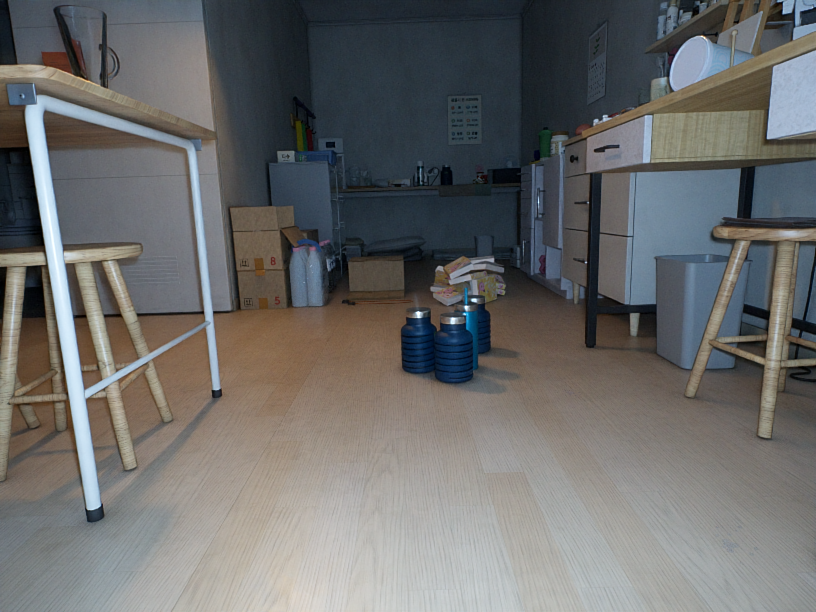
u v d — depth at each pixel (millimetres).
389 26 5138
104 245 1107
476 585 709
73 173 2587
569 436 1150
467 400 1383
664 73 2374
